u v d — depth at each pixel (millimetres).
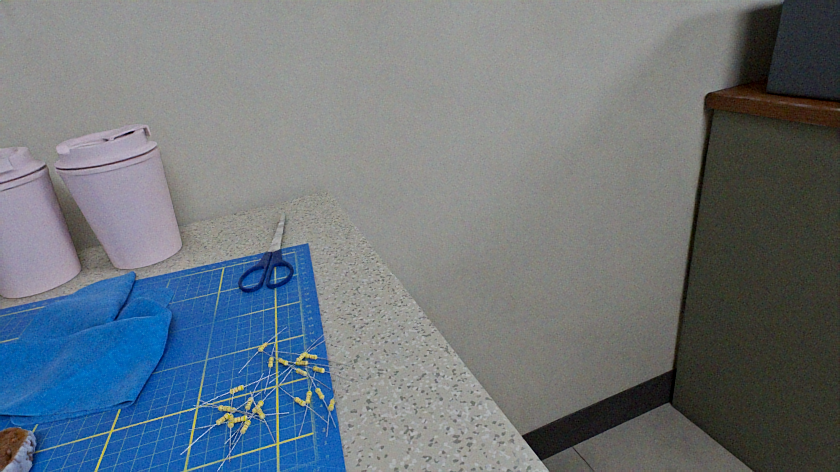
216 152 627
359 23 635
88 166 464
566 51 764
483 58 716
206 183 636
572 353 1031
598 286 986
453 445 273
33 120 546
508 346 952
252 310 417
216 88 600
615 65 807
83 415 326
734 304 973
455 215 797
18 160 464
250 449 284
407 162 731
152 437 302
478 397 303
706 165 948
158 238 522
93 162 467
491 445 270
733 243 939
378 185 727
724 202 933
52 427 320
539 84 767
